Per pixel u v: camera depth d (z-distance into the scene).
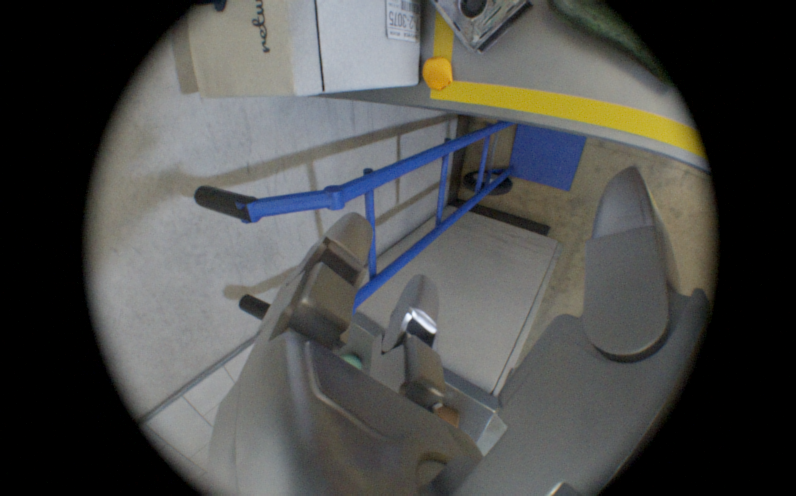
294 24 0.182
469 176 1.115
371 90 0.373
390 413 0.066
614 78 0.216
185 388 0.502
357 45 0.234
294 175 0.568
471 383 0.559
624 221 0.056
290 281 0.112
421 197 1.059
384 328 0.695
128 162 0.324
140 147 0.331
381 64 0.265
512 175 1.141
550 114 0.262
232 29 0.216
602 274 0.051
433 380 0.117
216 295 0.512
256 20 0.194
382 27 0.249
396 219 0.965
